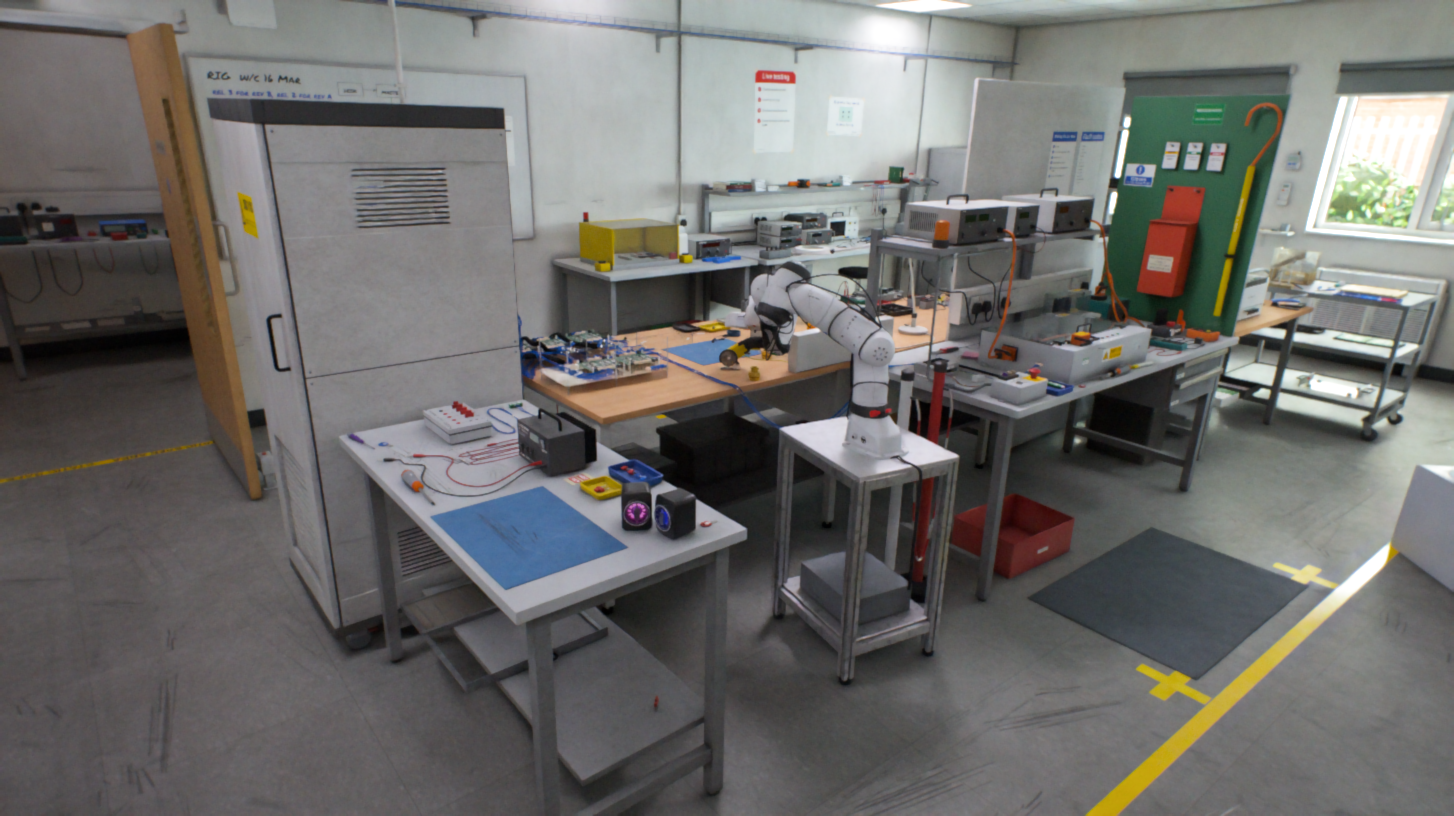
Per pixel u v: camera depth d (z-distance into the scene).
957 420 4.359
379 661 2.790
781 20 6.344
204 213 3.482
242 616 3.024
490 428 2.533
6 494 3.925
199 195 3.455
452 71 4.931
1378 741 2.552
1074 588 3.318
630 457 3.478
